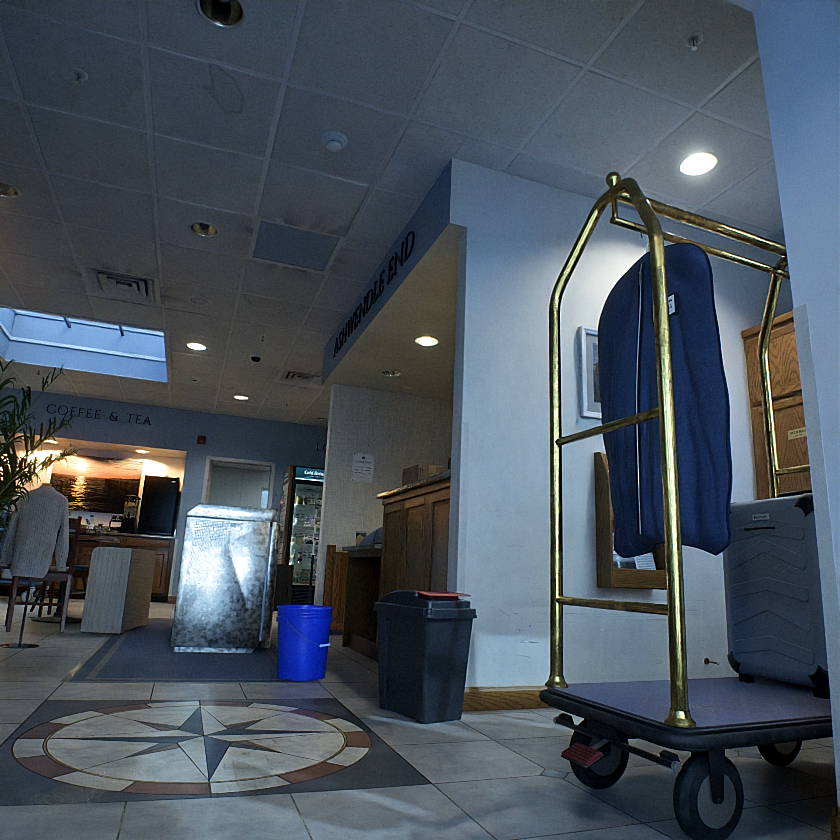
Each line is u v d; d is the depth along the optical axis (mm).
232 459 9079
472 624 2776
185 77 2794
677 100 2799
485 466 2965
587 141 3100
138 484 9182
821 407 1498
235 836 1303
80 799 1443
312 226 4012
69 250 4446
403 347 4997
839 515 1420
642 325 1854
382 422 6152
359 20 2462
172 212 3910
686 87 2713
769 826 1463
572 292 3372
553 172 3357
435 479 3218
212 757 1836
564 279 2041
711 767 1368
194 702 2560
